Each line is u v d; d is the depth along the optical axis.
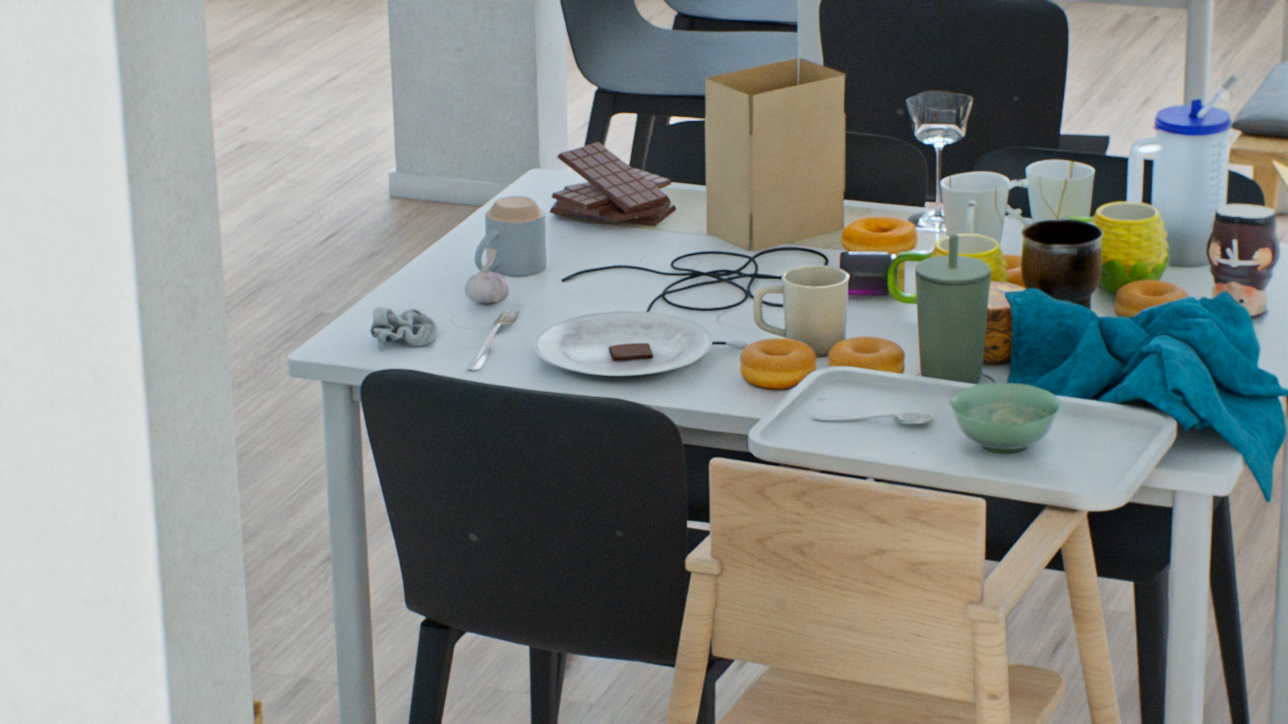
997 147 5.581
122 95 2.167
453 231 4.653
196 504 2.328
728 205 4.568
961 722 3.680
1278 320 4.271
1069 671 5.022
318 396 6.098
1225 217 4.231
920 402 3.937
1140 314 4.090
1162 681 4.383
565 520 3.965
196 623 2.350
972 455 3.787
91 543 2.300
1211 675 5.003
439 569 4.097
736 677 5.022
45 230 2.222
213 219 2.303
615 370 4.108
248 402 6.078
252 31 8.356
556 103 7.050
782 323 4.296
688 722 3.622
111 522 2.288
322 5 8.571
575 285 4.442
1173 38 8.137
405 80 7.045
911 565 3.475
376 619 5.231
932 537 3.453
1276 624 4.666
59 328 2.246
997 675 3.466
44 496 2.300
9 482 2.307
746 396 4.068
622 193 4.650
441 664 4.220
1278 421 3.983
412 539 4.097
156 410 2.258
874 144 4.784
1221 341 3.965
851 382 3.997
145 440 2.254
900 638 3.511
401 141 7.100
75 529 2.301
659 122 6.900
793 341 4.124
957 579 3.459
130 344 2.231
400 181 7.121
